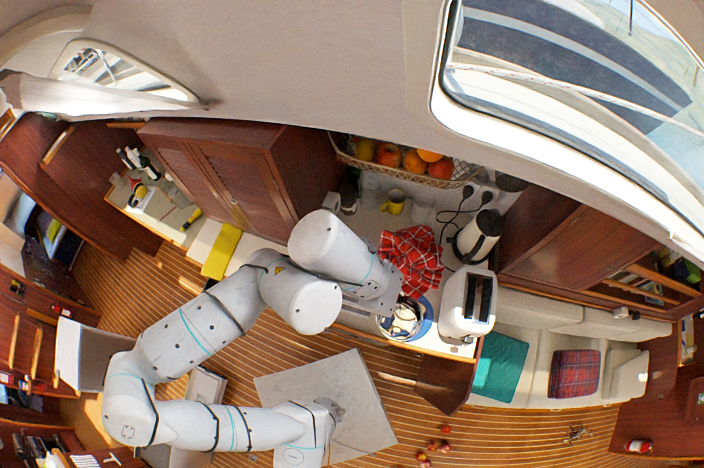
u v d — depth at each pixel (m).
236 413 0.335
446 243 1.012
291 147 0.568
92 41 0.144
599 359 0.871
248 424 0.327
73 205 1.233
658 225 0.235
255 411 0.373
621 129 0.429
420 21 0.137
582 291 0.762
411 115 0.322
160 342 0.277
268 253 0.455
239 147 0.508
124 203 1.282
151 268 1.929
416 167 0.613
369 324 0.857
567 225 0.519
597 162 0.272
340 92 0.307
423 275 0.925
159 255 2.004
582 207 0.446
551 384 0.936
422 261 0.905
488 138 0.315
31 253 1.068
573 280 0.722
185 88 0.353
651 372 0.607
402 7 0.128
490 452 1.063
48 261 1.409
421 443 1.189
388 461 1.129
